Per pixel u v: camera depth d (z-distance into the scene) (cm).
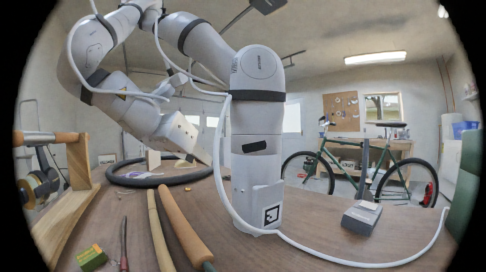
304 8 108.3
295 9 113.2
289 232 19.4
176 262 11.7
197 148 27.9
